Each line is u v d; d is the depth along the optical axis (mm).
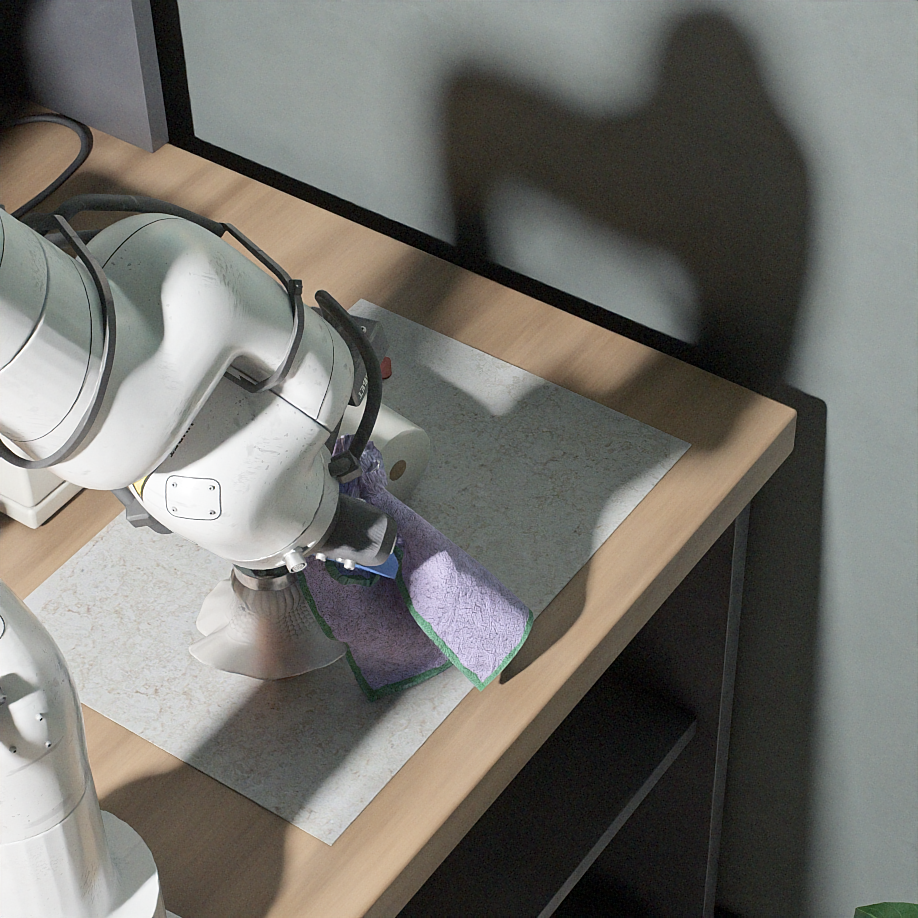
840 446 1598
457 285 1644
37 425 948
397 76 1642
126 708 1363
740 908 2023
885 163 1424
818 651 1746
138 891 1177
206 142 1821
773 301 1553
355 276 1655
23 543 1467
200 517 1049
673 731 1776
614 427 1530
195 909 1258
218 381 1010
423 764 1328
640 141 1538
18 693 1023
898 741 1754
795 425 1549
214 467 1043
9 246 894
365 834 1292
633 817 1925
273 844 1289
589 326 1608
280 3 1670
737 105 1468
